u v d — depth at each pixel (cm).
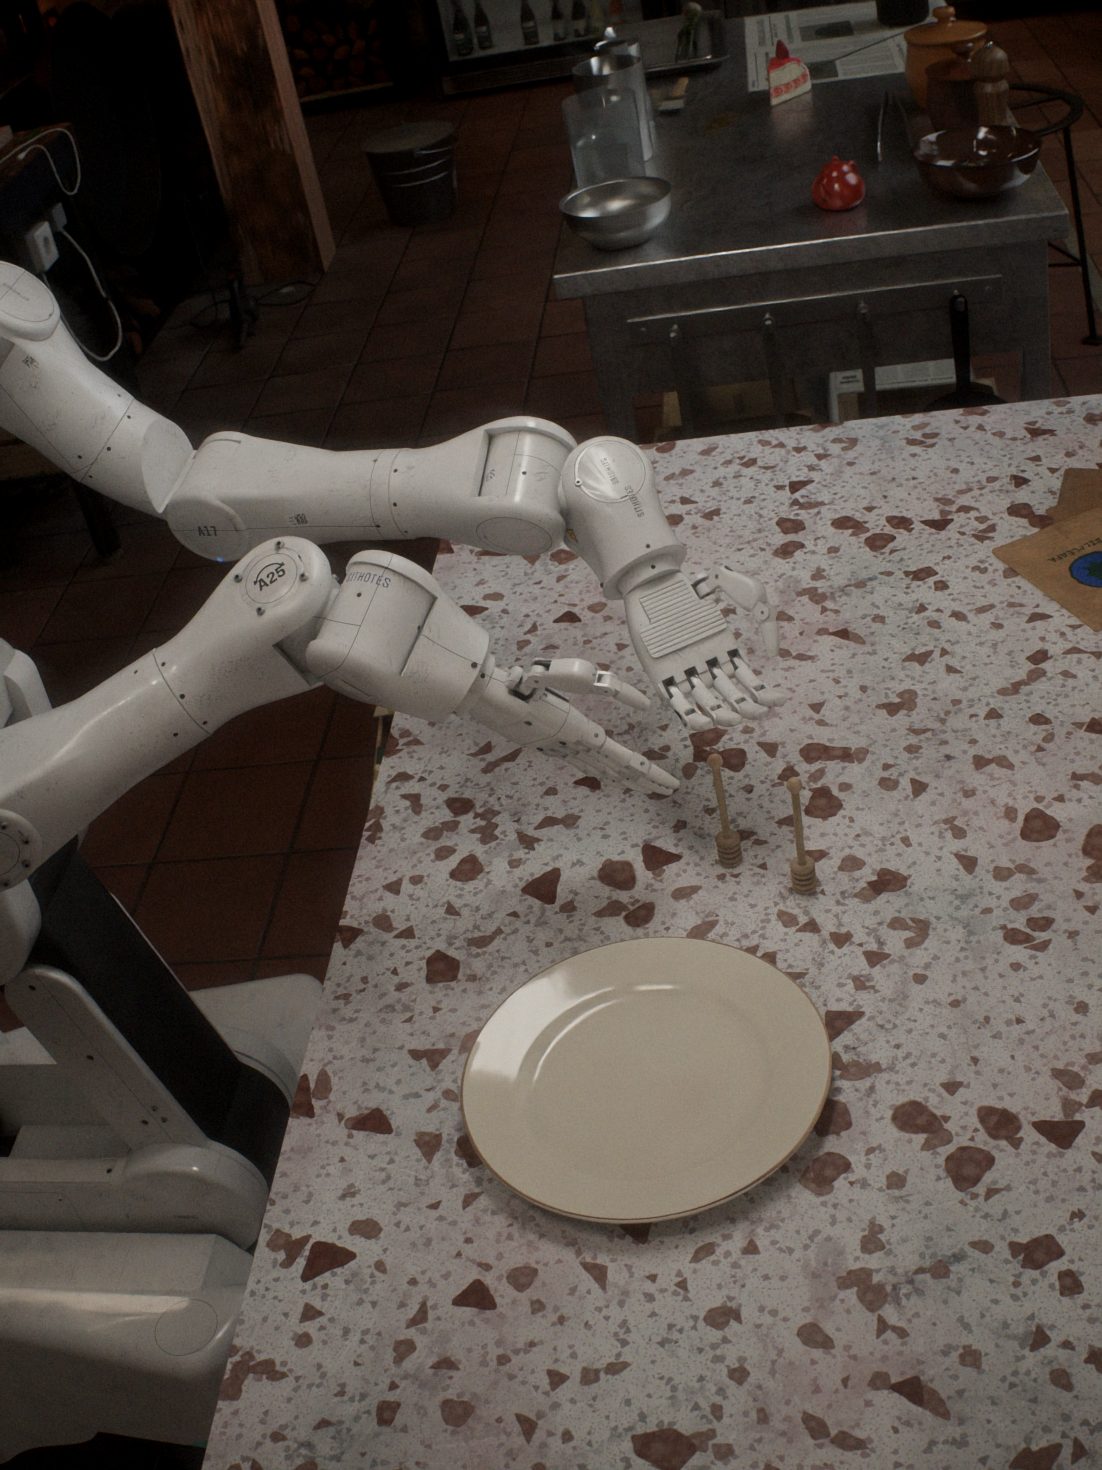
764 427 293.7
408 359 434.3
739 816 139.1
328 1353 102.8
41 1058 177.8
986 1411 91.0
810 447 189.9
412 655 119.4
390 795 150.4
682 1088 114.9
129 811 290.1
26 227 337.4
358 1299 105.9
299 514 144.1
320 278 501.7
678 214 232.1
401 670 119.8
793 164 241.7
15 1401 161.6
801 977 122.6
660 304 225.2
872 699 148.8
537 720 123.0
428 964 131.3
